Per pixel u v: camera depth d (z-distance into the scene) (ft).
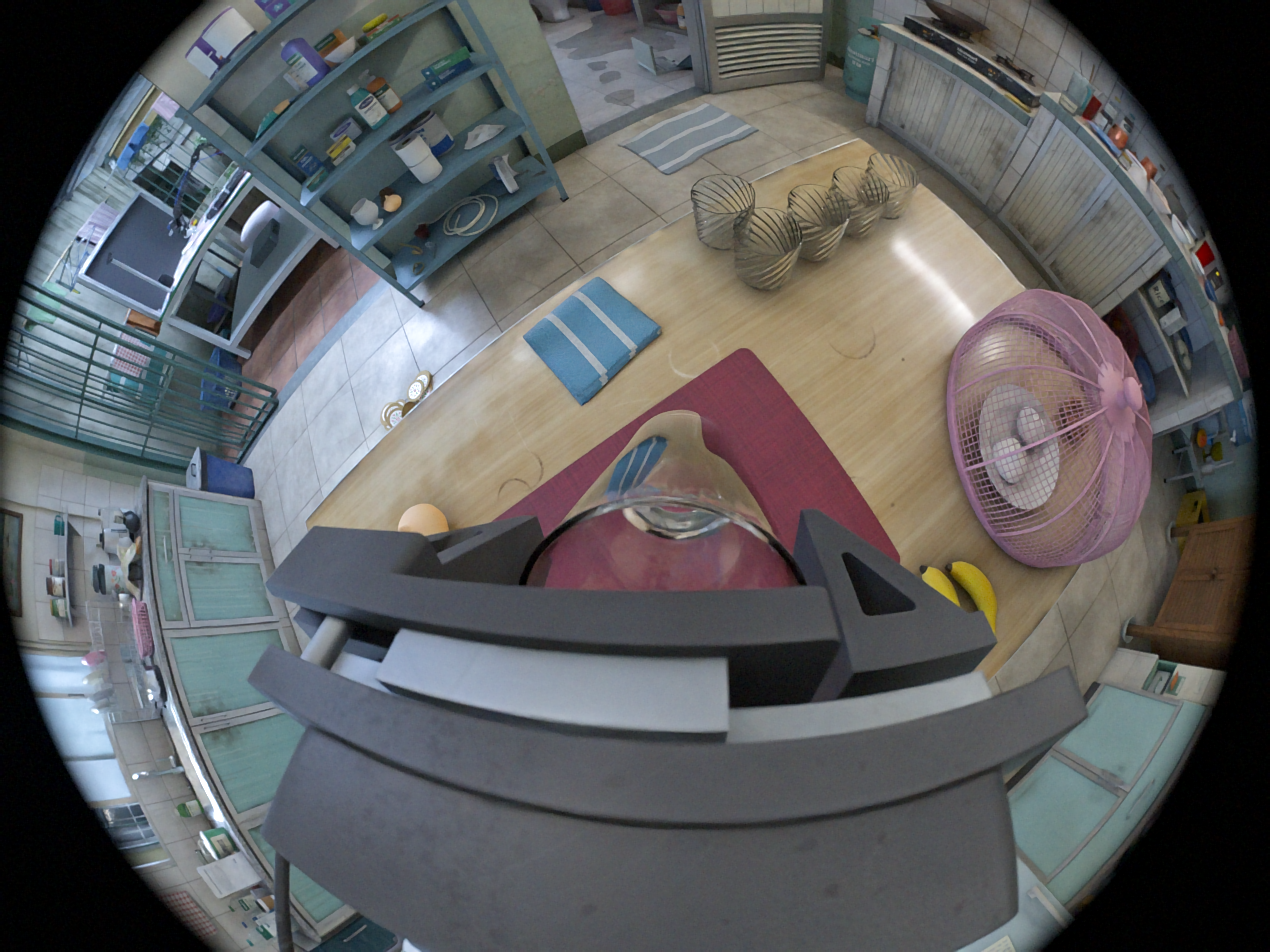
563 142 4.916
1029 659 2.651
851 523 1.311
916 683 0.175
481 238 5.189
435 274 5.267
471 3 2.077
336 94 2.289
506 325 4.741
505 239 5.064
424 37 2.256
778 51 3.933
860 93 4.080
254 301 5.841
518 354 1.731
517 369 1.717
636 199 4.702
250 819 1.949
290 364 5.954
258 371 6.361
